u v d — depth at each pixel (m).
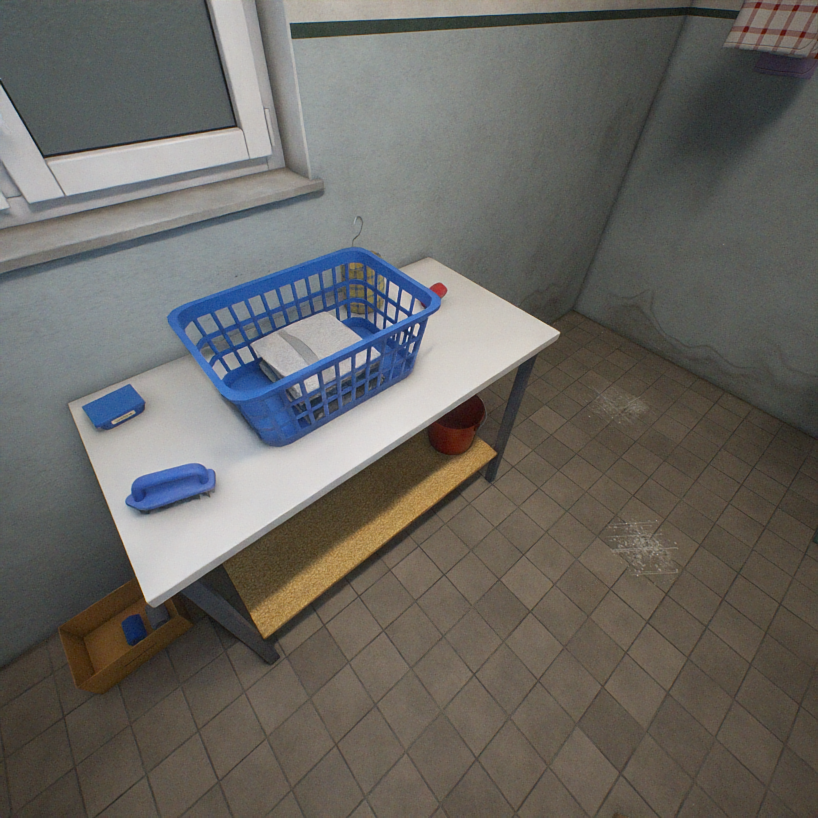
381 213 1.259
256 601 1.251
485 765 1.186
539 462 1.921
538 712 1.274
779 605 1.513
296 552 1.358
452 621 1.445
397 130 1.130
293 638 1.395
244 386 1.021
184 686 1.295
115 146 0.866
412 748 1.207
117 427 0.927
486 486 1.825
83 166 0.830
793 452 2.002
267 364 1.017
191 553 0.736
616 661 1.374
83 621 1.333
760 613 1.491
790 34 1.127
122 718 1.237
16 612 1.230
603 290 2.563
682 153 1.932
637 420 2.118
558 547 1.641
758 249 1.886
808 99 1.559
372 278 1.171
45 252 0.772
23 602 1.226
